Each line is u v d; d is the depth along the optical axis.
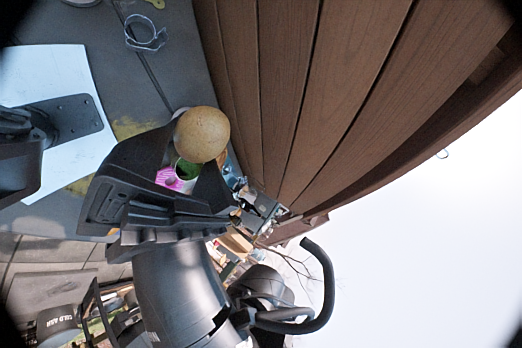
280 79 0.199
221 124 0.073
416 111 0.072
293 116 0.270
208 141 0.074
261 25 0.100
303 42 0.107
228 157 0.471
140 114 0.112
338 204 0.419
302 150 0.353
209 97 0.236
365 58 0.077
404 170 0.139
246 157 0.671
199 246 0.053
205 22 0.104
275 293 0.066
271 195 0.957
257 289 0.062
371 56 0.069
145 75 0.079
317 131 0.263
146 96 0.104
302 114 0.249
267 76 0.207
